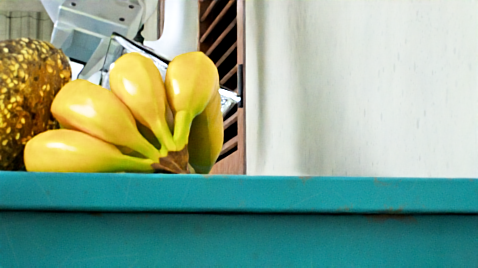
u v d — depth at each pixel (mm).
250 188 707
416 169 1070
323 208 714
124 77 754
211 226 712
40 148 755
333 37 1362
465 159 952
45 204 684
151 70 757
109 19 1246
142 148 739
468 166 945
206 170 896
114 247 700
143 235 704
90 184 690
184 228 709
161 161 737
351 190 719
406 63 1104
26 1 8979
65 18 1246
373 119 1204
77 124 751
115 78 765
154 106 741
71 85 777
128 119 739
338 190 717
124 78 754
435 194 728
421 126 1059
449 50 992
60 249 694
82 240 697
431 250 736
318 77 1427
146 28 3330
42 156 752
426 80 1048
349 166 1287
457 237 740
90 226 699
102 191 691
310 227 724
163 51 1672
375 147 1195
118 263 700
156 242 705
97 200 690
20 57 804
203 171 900
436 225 739
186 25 1683
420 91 1064
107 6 1277
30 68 808
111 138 737
